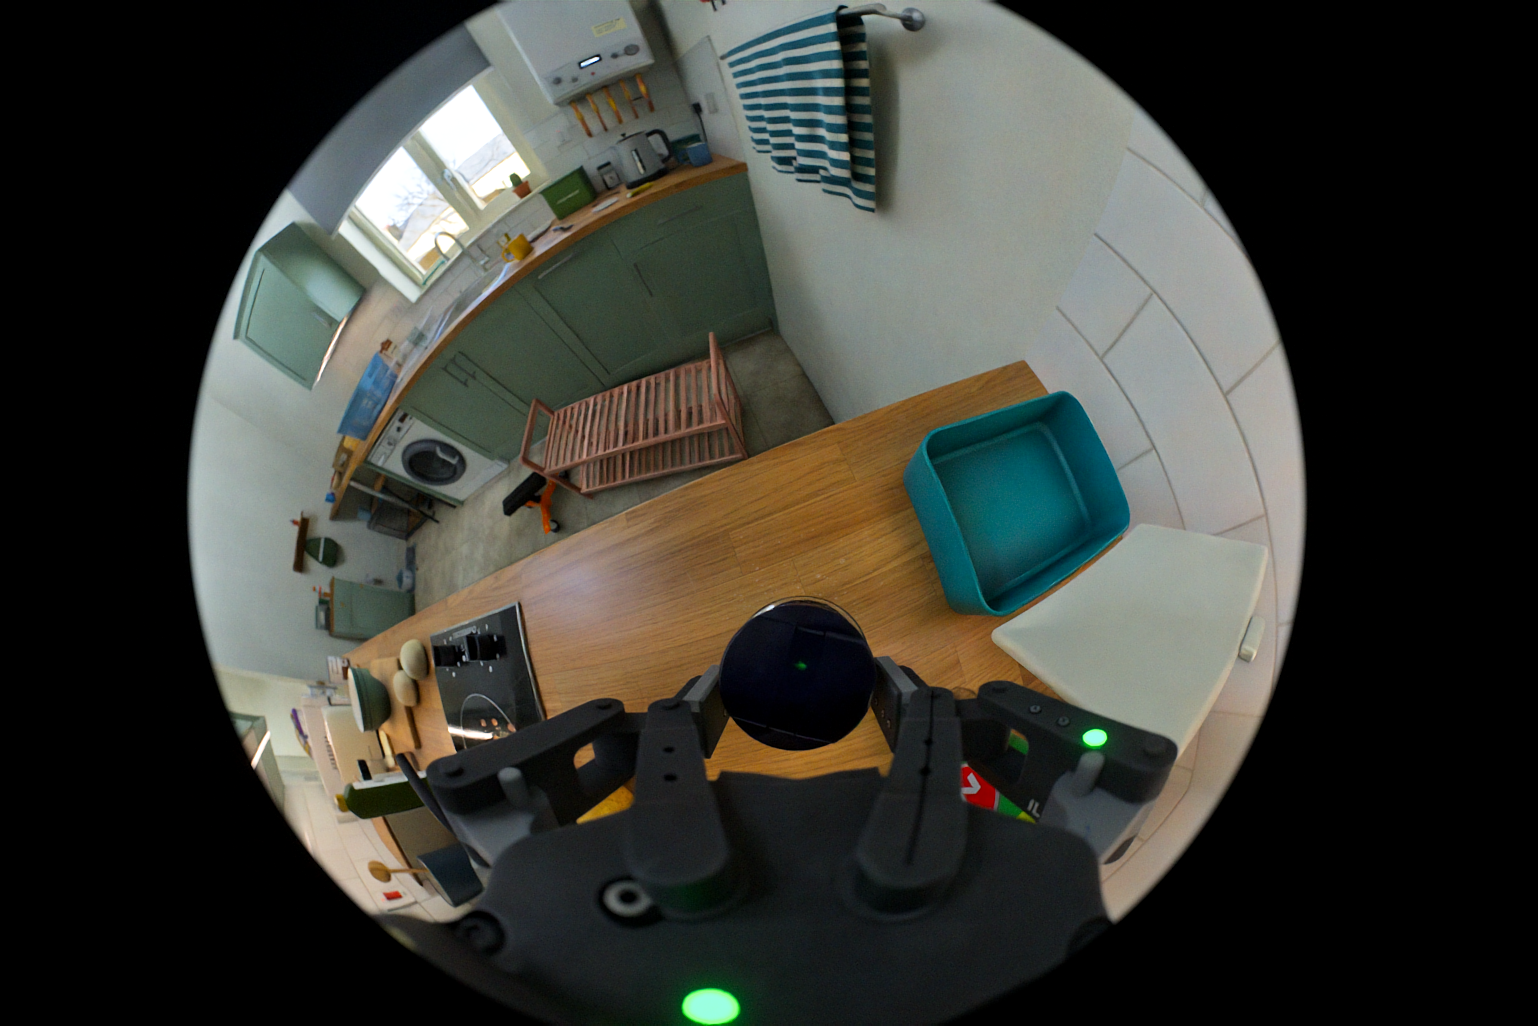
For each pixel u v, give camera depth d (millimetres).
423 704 289
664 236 839
